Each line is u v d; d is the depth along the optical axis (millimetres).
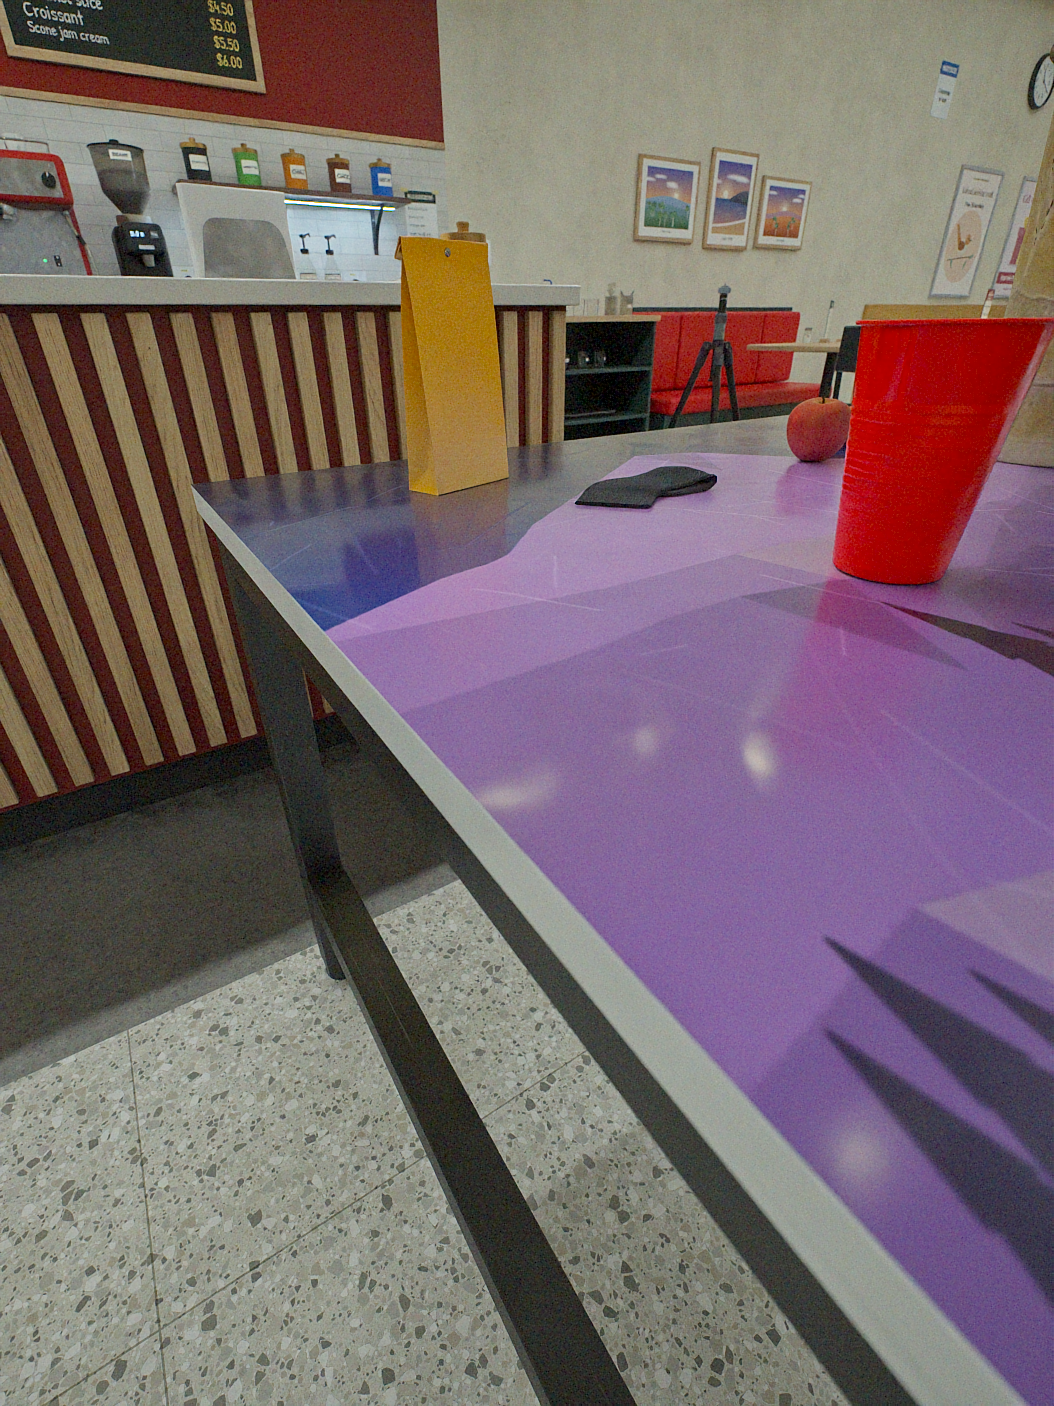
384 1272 680
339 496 597
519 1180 751
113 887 1155
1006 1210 113
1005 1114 127
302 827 828
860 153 4543
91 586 1092
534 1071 861
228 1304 659
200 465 1120
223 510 556
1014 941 162
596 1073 858
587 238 3756
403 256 513
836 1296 123
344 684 326
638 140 3675
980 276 5830
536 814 206
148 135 2604
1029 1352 98
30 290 891
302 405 1151
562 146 3471
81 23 2369
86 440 1006
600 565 417
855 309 5163
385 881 1159
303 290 1061
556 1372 453
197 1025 924
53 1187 751
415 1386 606
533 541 465
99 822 1308
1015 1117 126
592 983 176
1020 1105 128
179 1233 711
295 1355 626
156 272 2555
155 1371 617
